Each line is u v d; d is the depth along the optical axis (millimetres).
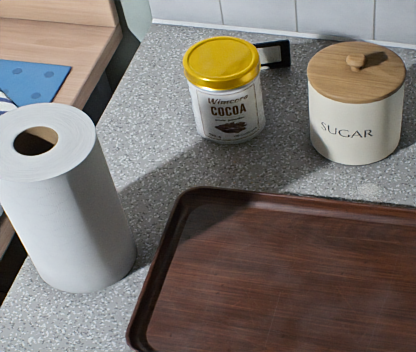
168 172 1131
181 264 1033
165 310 995
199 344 963
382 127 1056
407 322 957
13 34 1350
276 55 1215
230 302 994
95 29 1339
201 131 1158
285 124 1166
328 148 1099
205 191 1086
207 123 1129
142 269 1039
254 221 1063
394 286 988
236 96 1079
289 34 1275
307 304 983
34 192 859
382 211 1043
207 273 1022
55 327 999
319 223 1053
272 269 1017
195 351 958
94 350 975
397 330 952
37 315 1011
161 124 1186
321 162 1119
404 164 1105
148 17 1331
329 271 1009
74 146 868
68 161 856
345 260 1016
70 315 1007
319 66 1042
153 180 1125
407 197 1072
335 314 972
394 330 952
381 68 1031
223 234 1055
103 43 1316
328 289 993
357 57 1017
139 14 1331
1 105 1240
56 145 870
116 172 1139
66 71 1277
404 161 1108
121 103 1218
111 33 1330
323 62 1046
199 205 1086
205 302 997
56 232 917
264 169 1120
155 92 1226
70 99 1246
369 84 1016
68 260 964
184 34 1298
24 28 1357
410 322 957
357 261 1014
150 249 1057
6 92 1260
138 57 1275
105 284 1021
